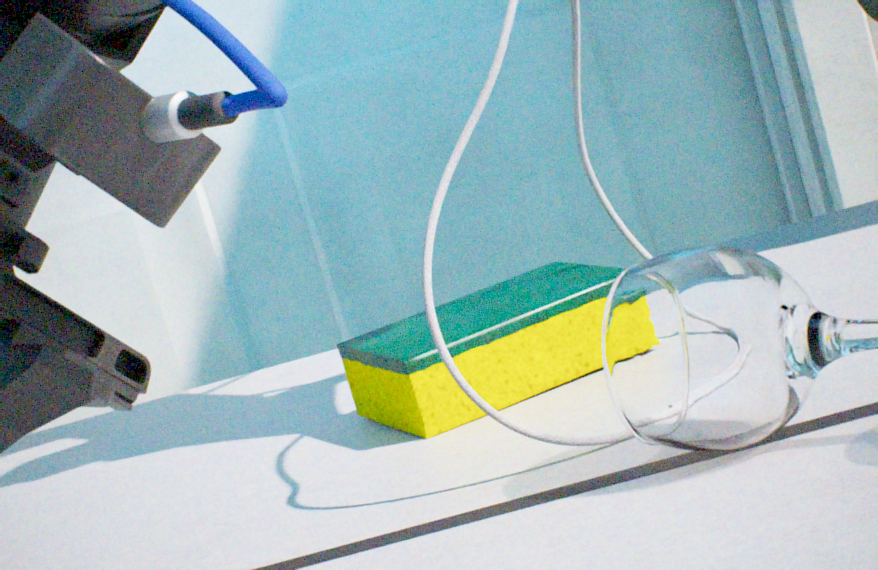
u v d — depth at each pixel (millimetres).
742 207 1411
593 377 668
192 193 1418
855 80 1250
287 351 1439
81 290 1433
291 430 730
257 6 1397
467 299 712
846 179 1261
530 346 661
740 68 1394
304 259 1427
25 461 833
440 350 555
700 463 520
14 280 515
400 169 1411
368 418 699
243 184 1419
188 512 642
